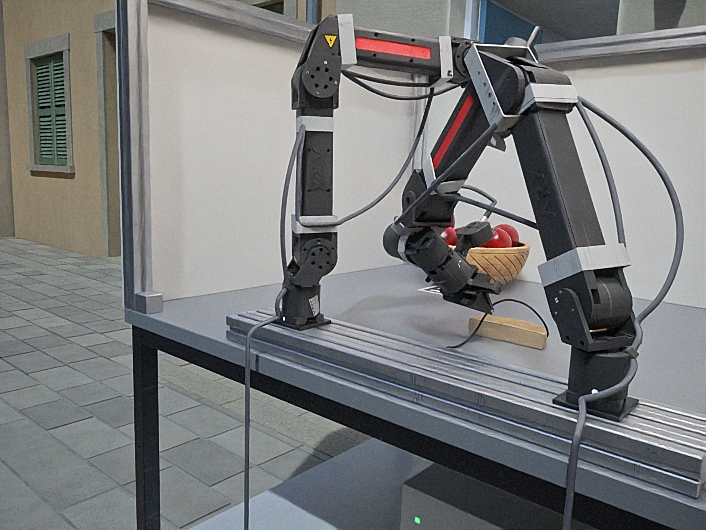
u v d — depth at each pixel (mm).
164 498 1884
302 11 4231
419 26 3583
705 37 1277
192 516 1793
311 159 879
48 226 7436
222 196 1312
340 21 843
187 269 1267
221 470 2074
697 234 1358
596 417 610
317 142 878
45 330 3715
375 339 863
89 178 6596
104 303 4486
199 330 1023
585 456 596
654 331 1135
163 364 3132
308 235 899
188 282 1274
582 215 647
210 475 2038
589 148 1498
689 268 1376
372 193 1708
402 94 1754
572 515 609
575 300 611
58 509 1810
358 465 1670
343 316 1161
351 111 1595
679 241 634
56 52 6823
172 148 1203
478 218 1723
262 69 1350
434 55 912
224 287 1349
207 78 1243
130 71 1074
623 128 674
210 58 1242
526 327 1014
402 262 1866
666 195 1393
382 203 1750
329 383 809
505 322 1038
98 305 4412
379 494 1523
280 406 2647
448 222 924
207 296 1295
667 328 1162
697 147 1342
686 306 1380
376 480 1592
